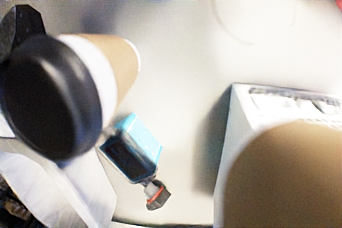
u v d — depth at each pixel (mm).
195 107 171
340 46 116
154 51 152
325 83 136
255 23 127
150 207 221
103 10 140
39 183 223
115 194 249
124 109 184
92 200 189
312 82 139
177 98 170
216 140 185
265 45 134
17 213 1544
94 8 139
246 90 139
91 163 200
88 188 186
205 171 207
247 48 138
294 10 114
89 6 139
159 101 174
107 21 144
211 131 181
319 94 137
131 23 143
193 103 170
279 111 104
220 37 138
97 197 200
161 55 153
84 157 188
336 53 120
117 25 145
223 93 160
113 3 136
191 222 266
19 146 126
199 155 197
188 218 260
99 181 212
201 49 145
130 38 149
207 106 169
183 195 234
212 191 222
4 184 2012
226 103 164
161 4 132
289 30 123
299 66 135
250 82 151
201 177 213
